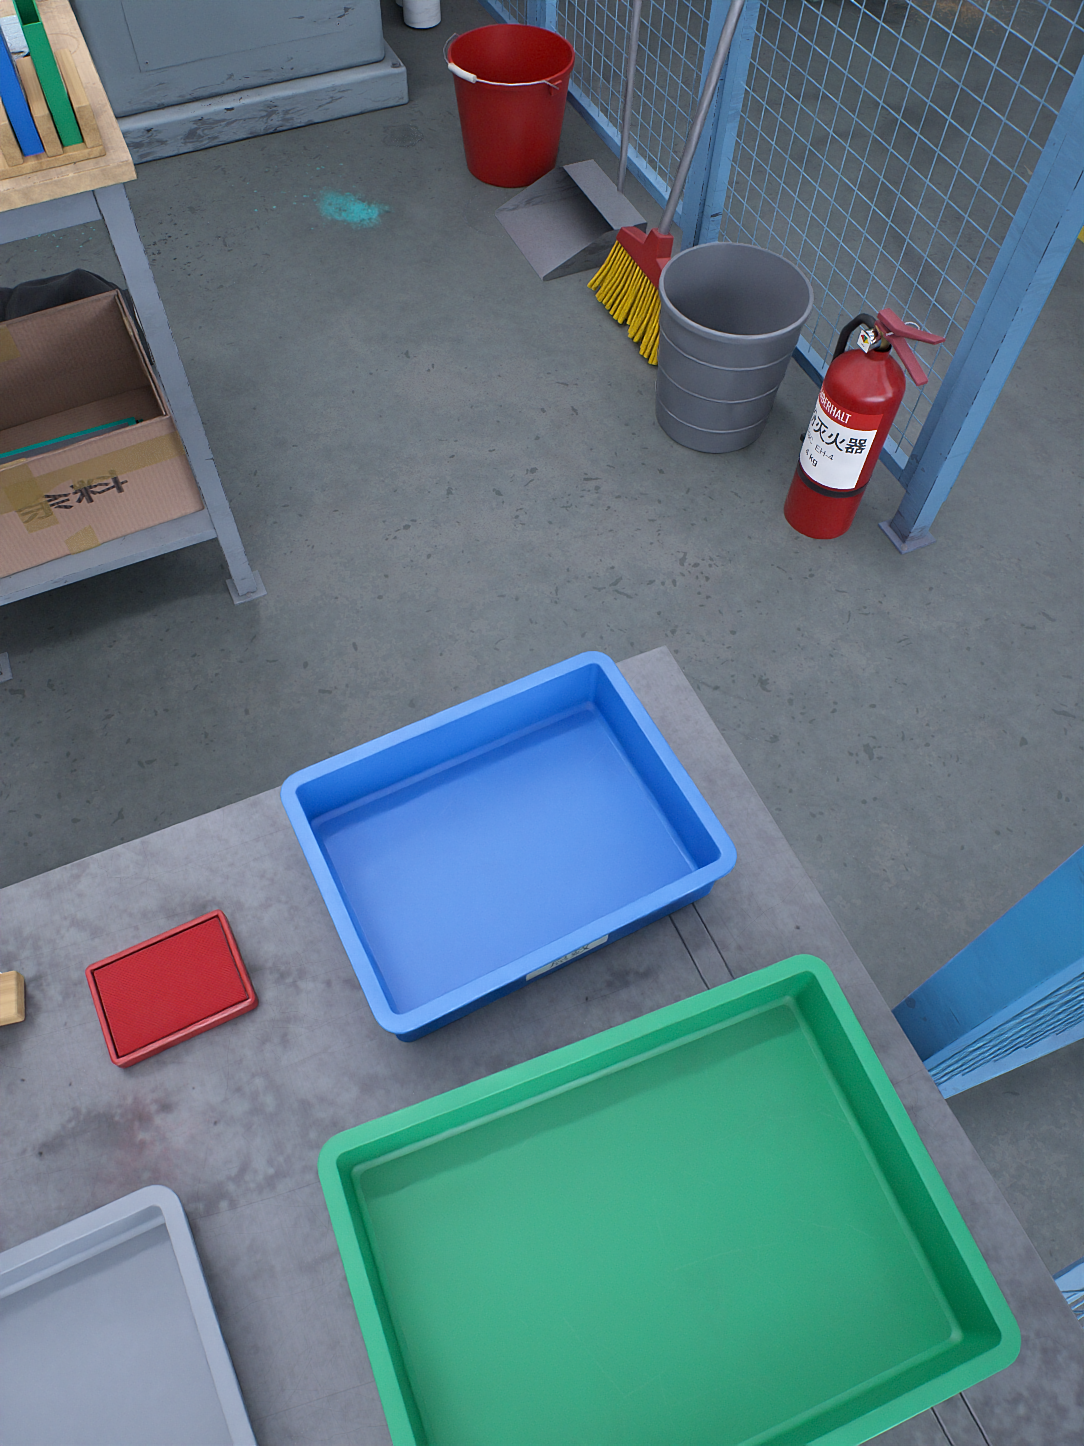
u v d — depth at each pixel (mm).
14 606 1779
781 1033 549
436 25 2899
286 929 577
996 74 2840
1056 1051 1416
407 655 1741
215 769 1620
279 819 613
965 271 2340
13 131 1083
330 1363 468
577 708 652
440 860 597
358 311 2210
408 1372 462
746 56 1835
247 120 2519
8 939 570
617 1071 537
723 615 1800
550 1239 494
